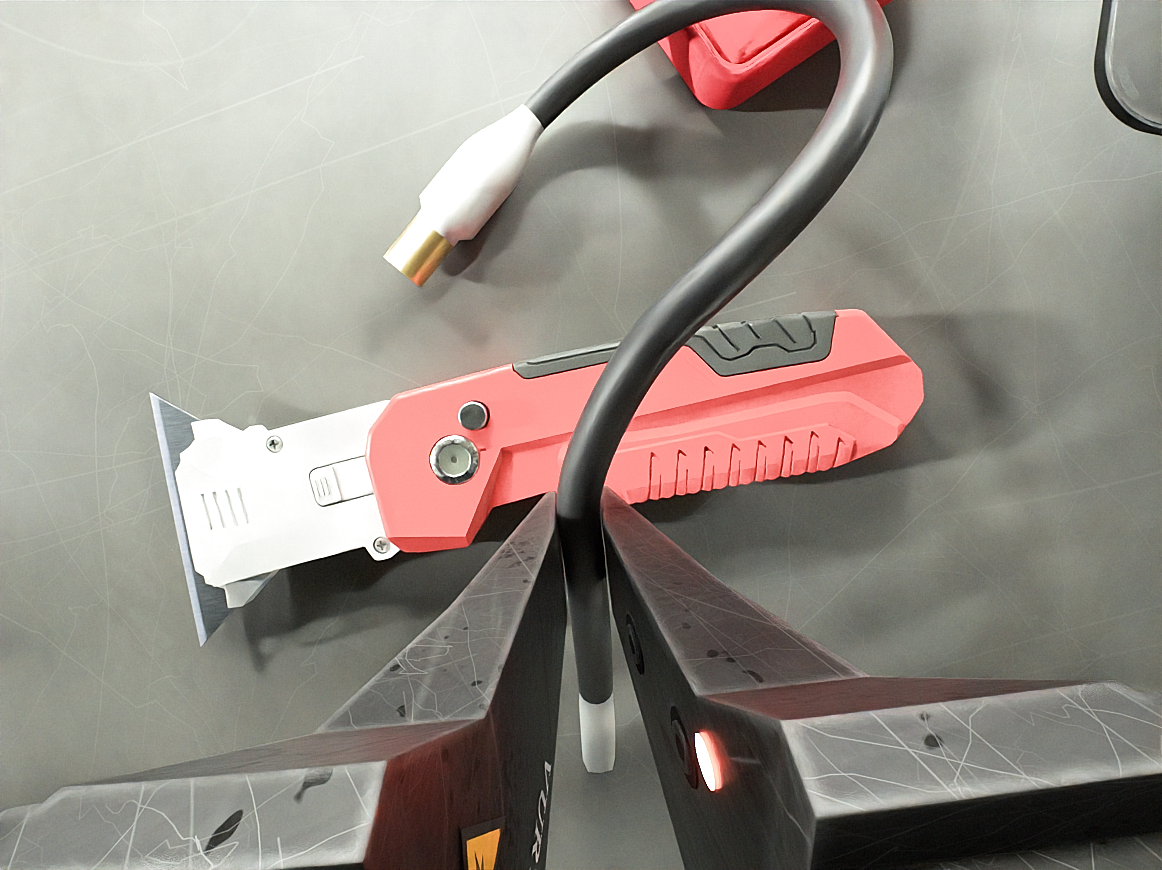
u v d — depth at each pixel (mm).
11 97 150
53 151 151
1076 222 151
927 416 153
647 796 157
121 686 156
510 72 150
